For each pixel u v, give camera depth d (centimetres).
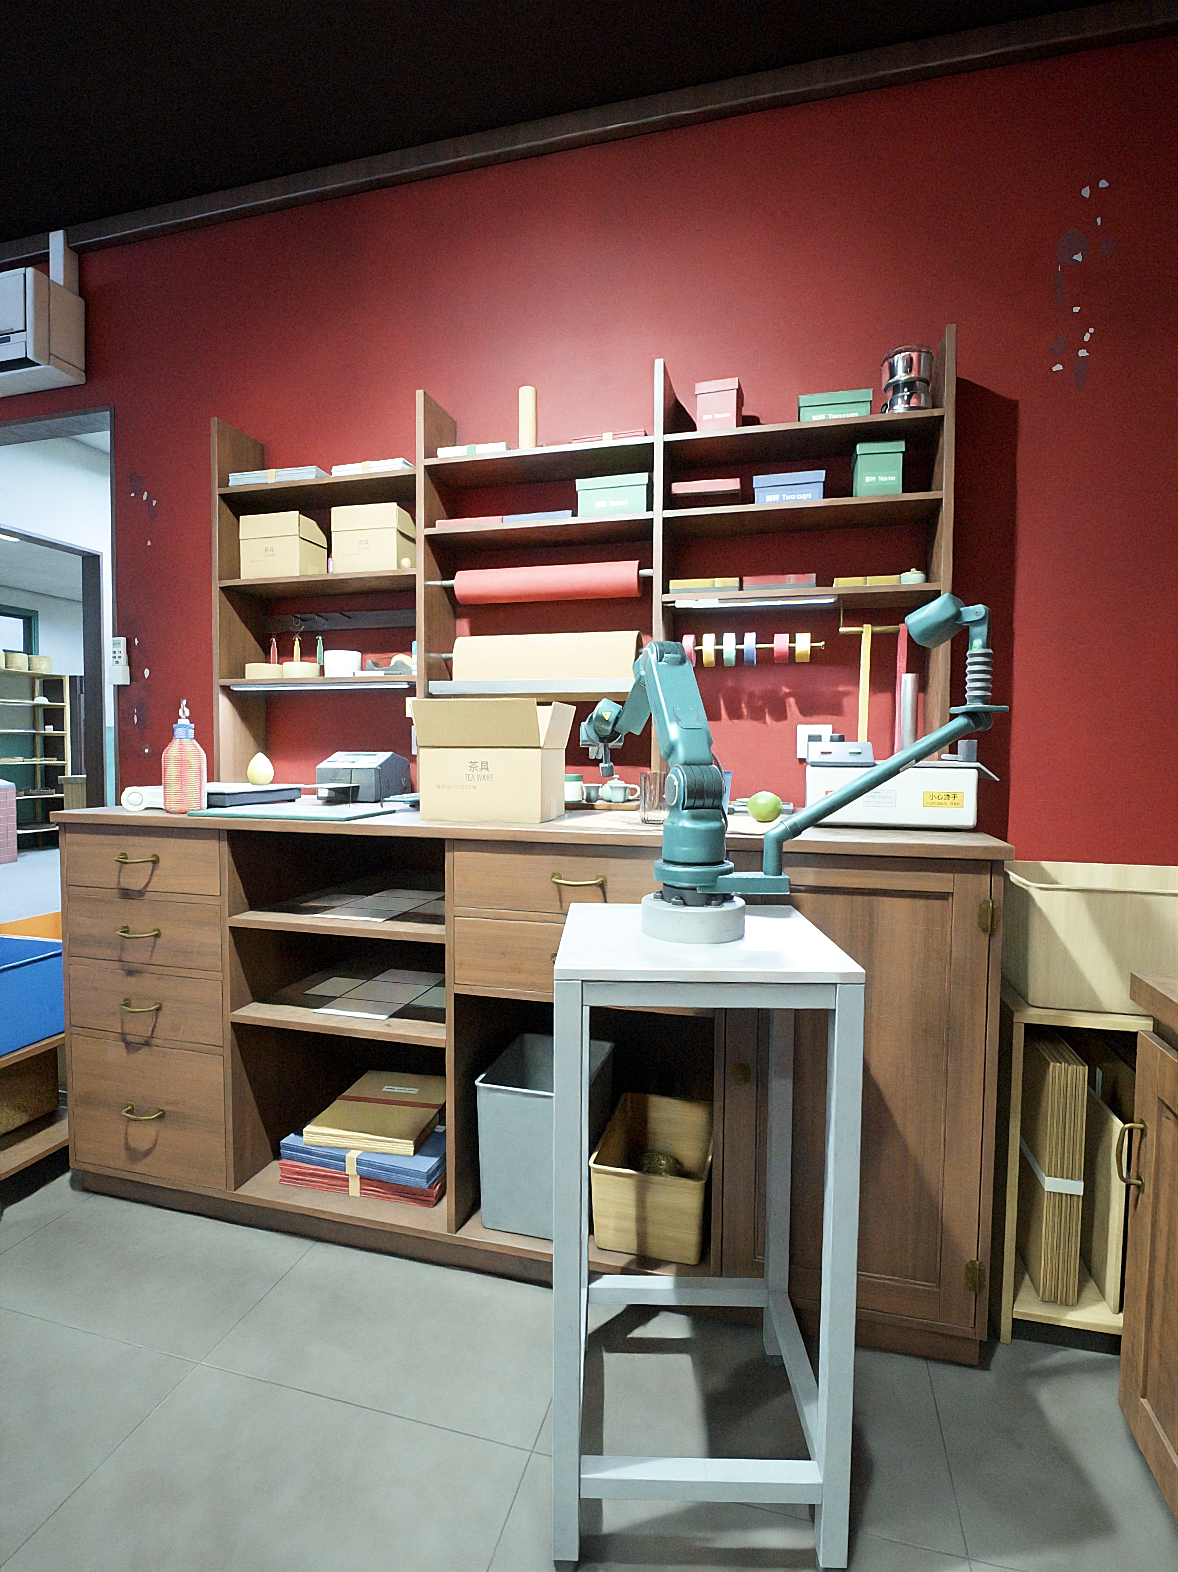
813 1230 130.4
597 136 198.0
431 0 167.8
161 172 219.3
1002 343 177.9
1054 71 172.6
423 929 149.5
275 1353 128.6
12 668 708.2
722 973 89.8
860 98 183.6
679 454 187.4
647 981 90.6
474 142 204.9
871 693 188.6
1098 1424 115.0
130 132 204.4
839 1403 91.7
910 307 182.7
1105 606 174.6
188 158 214.0
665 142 196.1
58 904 490.3
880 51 177.9
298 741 231.5
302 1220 160.1
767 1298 126.3
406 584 210.2
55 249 241.3
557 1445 92.9
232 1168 160.8
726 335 194.2
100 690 396.3
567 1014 90.5
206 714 239.9
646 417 200.3
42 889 540.4
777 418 191.7
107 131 203.9
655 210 197.5
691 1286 127.0
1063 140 172.8
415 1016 158.5
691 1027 202.6
